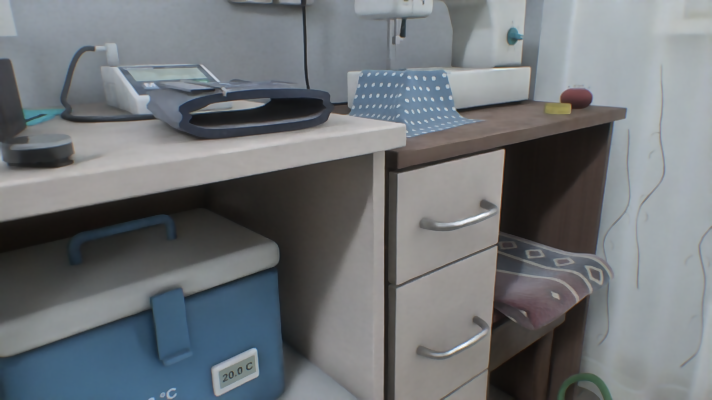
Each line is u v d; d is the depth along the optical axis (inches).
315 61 41.40
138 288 20.08
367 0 33.59
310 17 40.19
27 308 18.23
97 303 19.06
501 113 35.80
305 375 28.24
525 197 45.70
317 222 25.97
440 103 32.95
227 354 23.55
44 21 28.88
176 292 20.71
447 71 35.64
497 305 34.56
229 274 22.70
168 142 17.31
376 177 22.00
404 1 32.01
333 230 25.01
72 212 31.12
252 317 24.08
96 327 19.41
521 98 41.21
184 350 21.48
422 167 24.72
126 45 31.94
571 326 44.74
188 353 21.32
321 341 28.09
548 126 31.25
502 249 42.57
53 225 30.59
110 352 19.75
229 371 23.38
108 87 27.85
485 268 30.33
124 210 33.13
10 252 23.33
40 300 18.80
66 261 22.26
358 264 23.97
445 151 25.29
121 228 22.87
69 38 29.85
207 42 35.25
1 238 28.99
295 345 30.59
